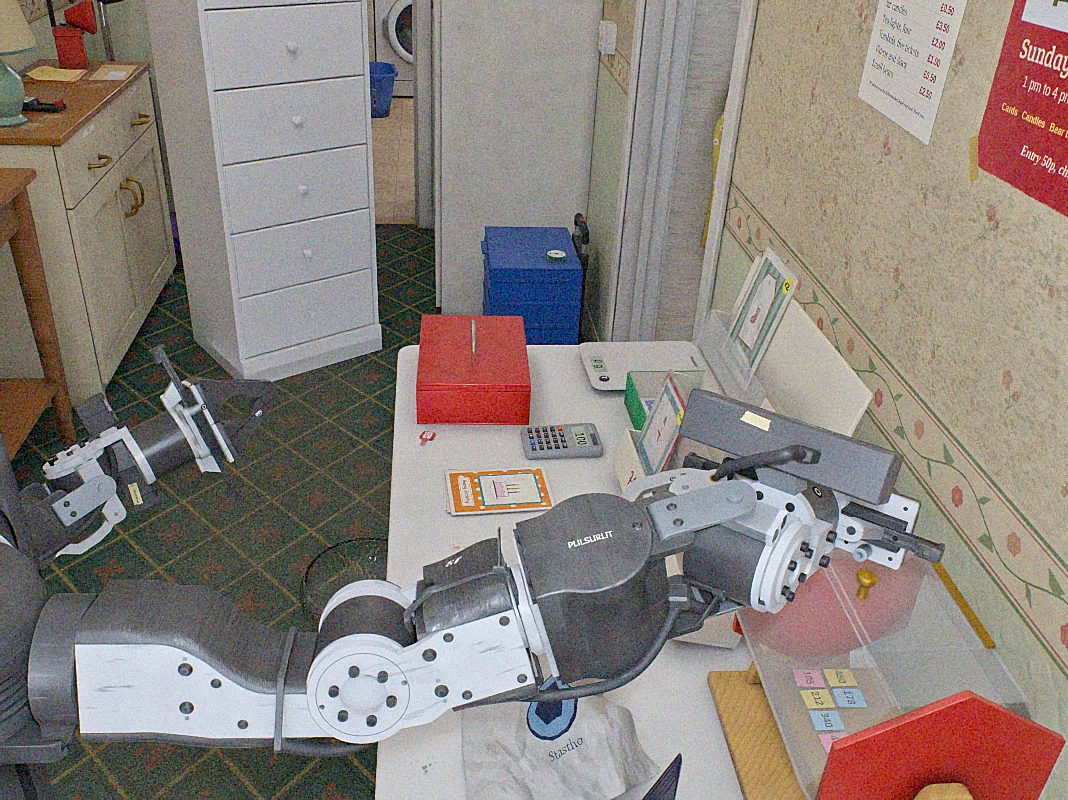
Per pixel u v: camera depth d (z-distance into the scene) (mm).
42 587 511
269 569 2331
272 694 501
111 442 911
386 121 5920
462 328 1673
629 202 2750
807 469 541
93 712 492
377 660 494
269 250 2923
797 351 1131
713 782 979
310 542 2426
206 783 1806
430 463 1446
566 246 3170
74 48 3141
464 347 1612
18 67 3122
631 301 2911
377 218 4450
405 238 4251
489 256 3065
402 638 516
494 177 3322
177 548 2381
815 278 1411
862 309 1259
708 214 2945
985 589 985
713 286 1905
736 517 506
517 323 1701
